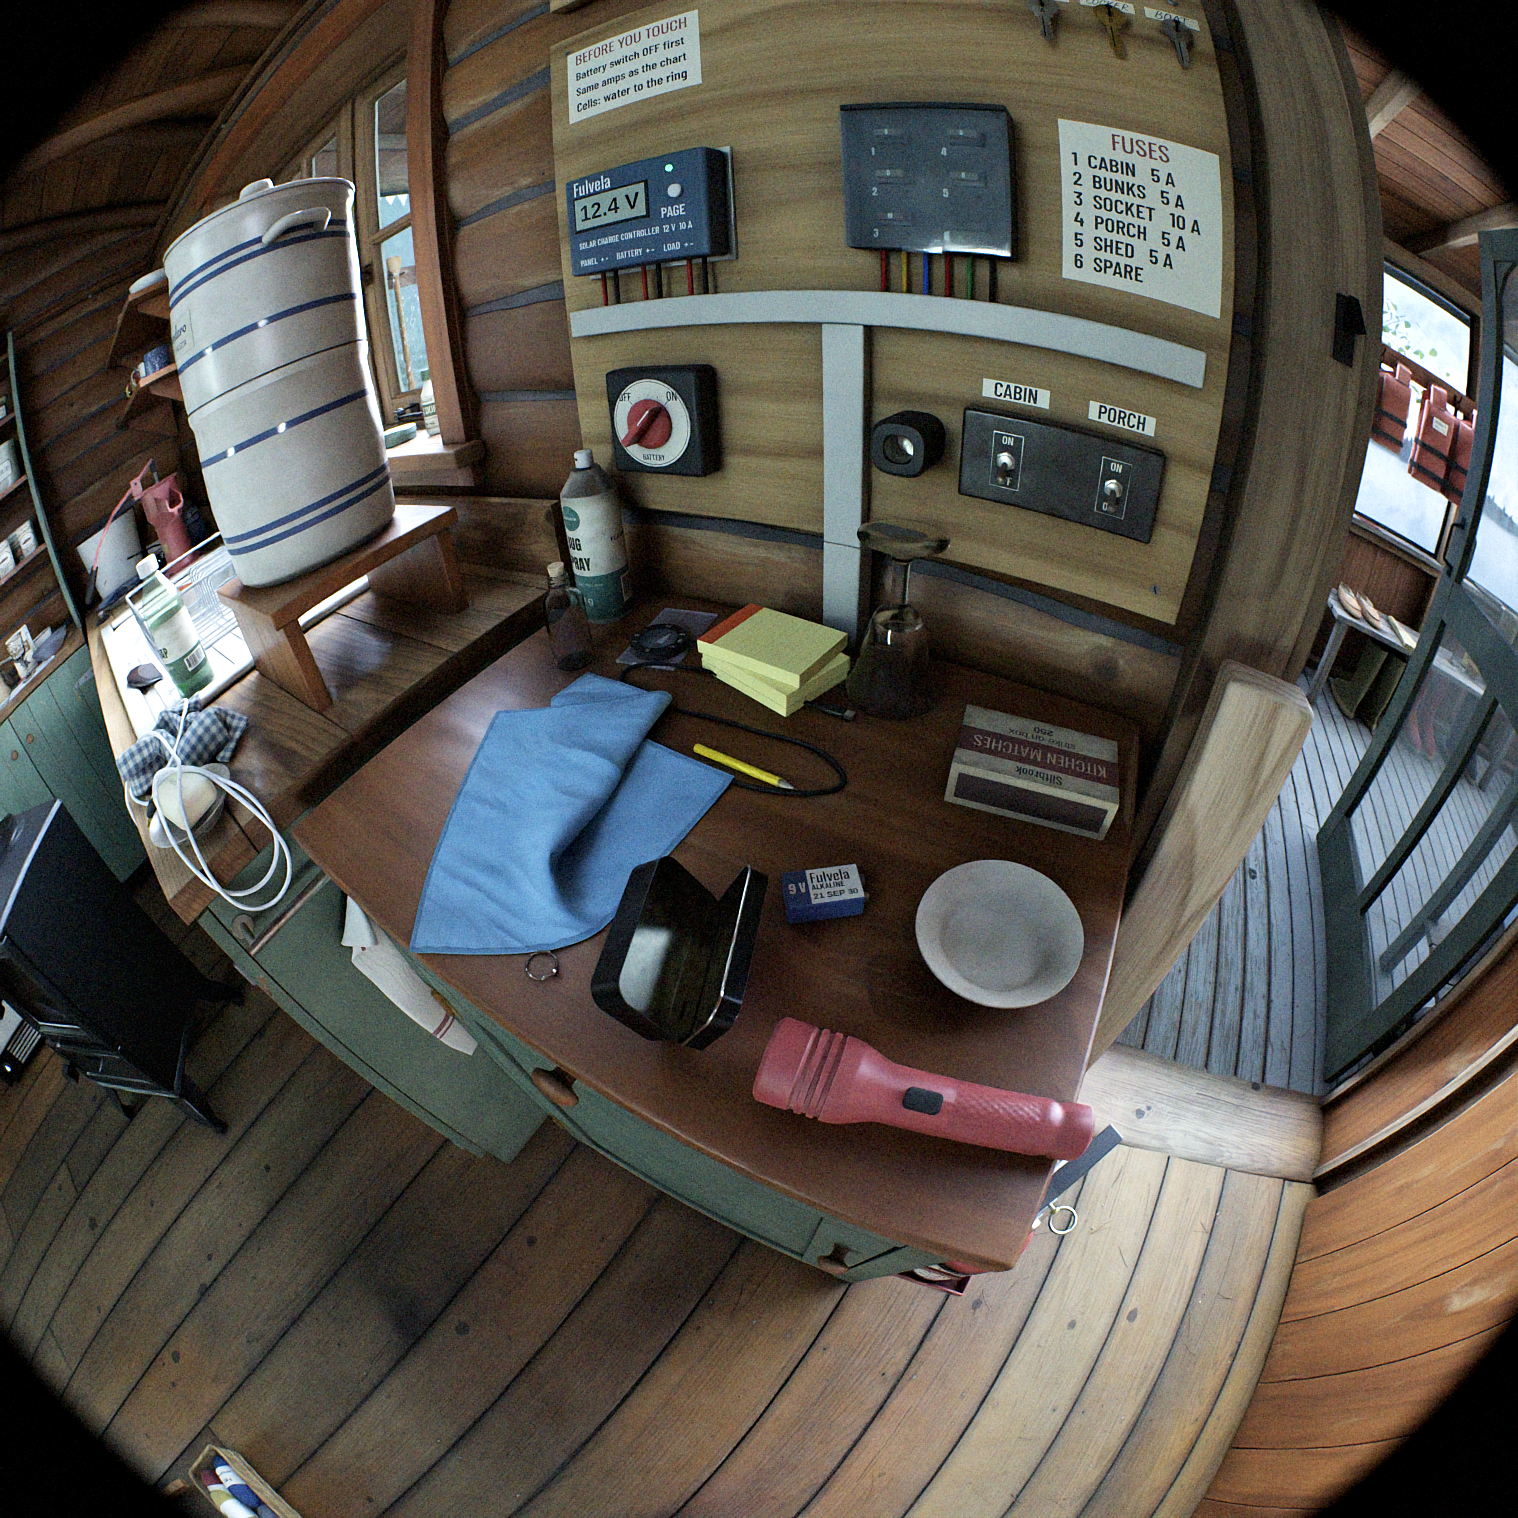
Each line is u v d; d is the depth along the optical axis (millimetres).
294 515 480
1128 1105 969
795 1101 257
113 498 1203
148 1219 620
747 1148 265
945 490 454
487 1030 588
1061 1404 519
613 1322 735
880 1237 337
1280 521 294
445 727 526
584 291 475
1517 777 564
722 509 570
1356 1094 711
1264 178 152
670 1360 681
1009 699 520
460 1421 517
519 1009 325
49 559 1020
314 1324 599
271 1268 668
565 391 598
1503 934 419
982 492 419
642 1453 521
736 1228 804
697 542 643
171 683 665
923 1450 503
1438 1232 229
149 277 602
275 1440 306
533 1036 312
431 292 547
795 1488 462
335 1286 686
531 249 482
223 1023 1112
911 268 349
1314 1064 903
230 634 758
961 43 192
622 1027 318
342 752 526
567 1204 913
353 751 538
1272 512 294
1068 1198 853
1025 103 213
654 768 470
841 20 206
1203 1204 759
